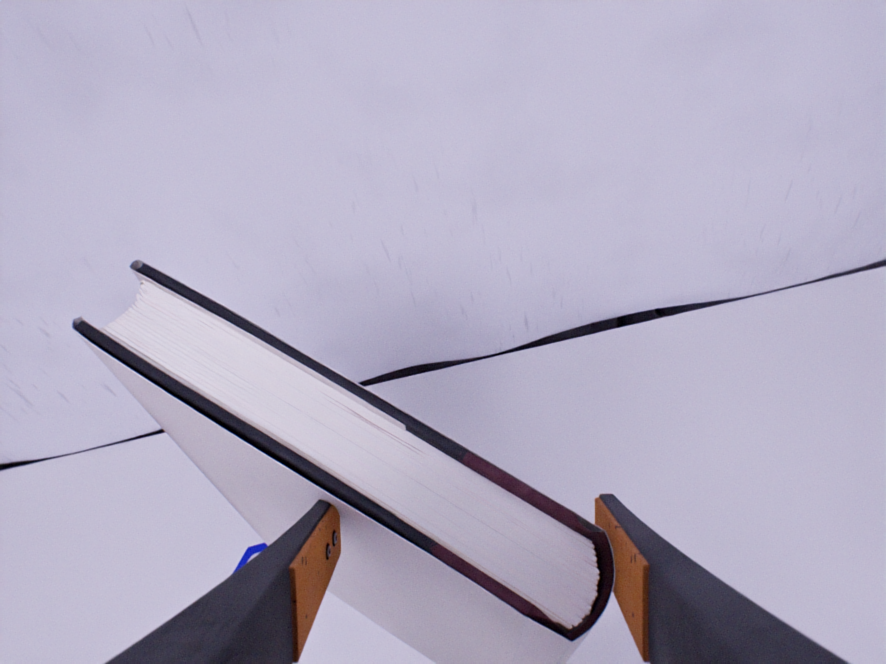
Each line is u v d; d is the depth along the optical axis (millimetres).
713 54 405
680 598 108
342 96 386
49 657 484
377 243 474
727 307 572
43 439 567
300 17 349
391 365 580
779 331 551
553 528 155
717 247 530
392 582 210
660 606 117
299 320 512
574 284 541
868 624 417
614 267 536
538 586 148
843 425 495
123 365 180
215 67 356
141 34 337
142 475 563
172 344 185
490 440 532
